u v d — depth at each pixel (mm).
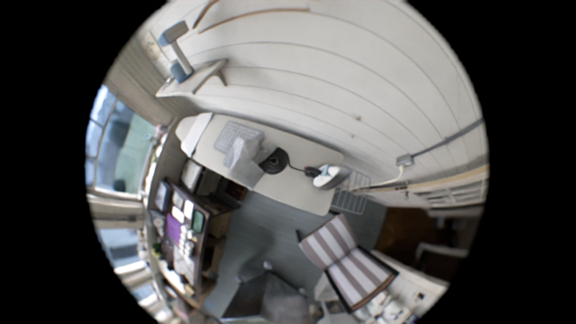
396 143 400
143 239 367
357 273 564
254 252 1269
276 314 424
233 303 542
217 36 185
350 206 1422
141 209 445
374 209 1399
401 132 327
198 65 305
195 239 640
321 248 868
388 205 1310
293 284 1133
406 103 209
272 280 911
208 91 557
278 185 603
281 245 1305
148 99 341
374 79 219
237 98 580
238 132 670
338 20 101
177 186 767
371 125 405
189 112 880
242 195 1340
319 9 85
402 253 1124
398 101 227
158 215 585
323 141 725
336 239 883
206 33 158
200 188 1012
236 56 291
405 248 1146
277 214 1404
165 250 555
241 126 680
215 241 1065
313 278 1159
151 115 446
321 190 598
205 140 663
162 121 583
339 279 611
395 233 1268
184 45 178
